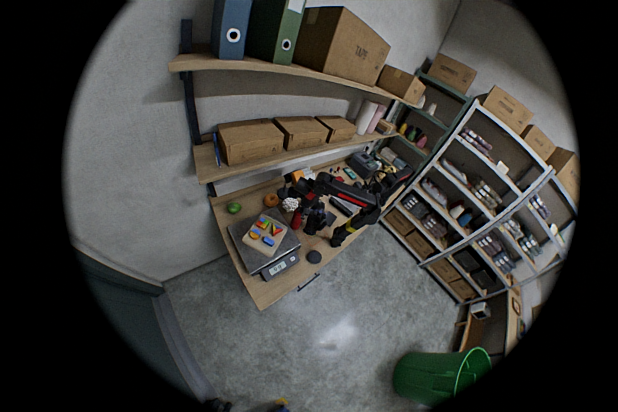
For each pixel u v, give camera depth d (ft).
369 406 1.467
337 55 1.211
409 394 1.408
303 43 1.287
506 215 2.850
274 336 2.898
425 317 3.985
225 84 1.459
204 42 0.994
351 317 3.798
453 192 5.269
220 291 3.332
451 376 1.054
